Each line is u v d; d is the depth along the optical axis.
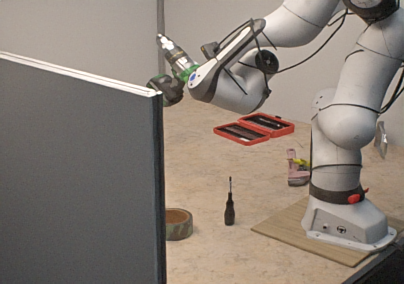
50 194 1.169
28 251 1.277
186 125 2.517
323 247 1.709
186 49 2.780
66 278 1.228
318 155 1.707
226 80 1.663
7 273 1.355
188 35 2.748
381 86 1.593
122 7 2.643
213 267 1.641
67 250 1.195
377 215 1.724
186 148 2.316
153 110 0.952
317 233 1.755
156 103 0.959
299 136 2.417
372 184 2.062
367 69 1.576
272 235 1.762
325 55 2.392
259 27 1.605
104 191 1.073
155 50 2.842
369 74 1.577
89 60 2.602
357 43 1.605
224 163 2.202
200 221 1.849
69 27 2.489
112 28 2.638
